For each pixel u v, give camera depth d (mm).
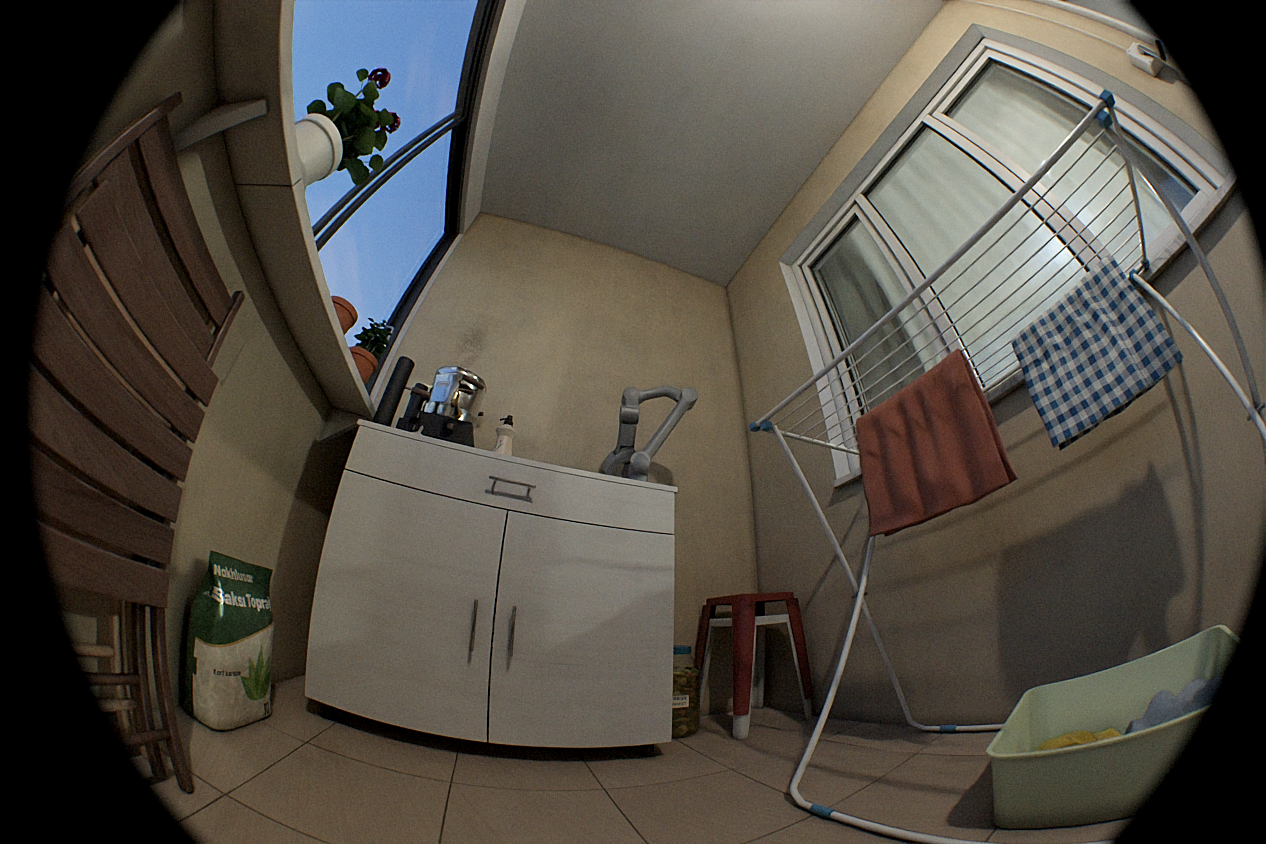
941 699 620
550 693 723
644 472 1233
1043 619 458
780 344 1847
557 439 1543
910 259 1199
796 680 1153
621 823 393
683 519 1595
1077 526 451
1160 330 216
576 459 1535
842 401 1480
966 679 583
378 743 472
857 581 1077
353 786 271
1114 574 318
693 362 2081
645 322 2085
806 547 1360
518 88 1371
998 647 542
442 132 1097
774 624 1384
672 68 1322
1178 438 219
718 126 1596
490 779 489
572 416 1623
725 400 2039
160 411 168
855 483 1214
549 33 1123
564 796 478
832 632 1095
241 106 163
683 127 1615
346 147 450
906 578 902
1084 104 337
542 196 1981
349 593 632
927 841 175
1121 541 325
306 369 721
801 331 1699
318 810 163
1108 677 187
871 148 1317
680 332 2160
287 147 271
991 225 374
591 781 568
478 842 260
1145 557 251
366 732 498
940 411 667
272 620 442
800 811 388
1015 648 496
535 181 1887
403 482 827
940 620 740
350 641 577
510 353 1645
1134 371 277
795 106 1436
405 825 236
